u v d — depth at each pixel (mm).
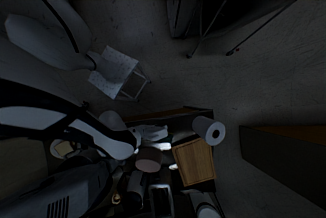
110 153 191
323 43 1402
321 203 1096
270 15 1376
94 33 1454
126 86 1523
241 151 1554
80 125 138
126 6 1404
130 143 219
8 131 112
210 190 669
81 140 148
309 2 1369
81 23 340
